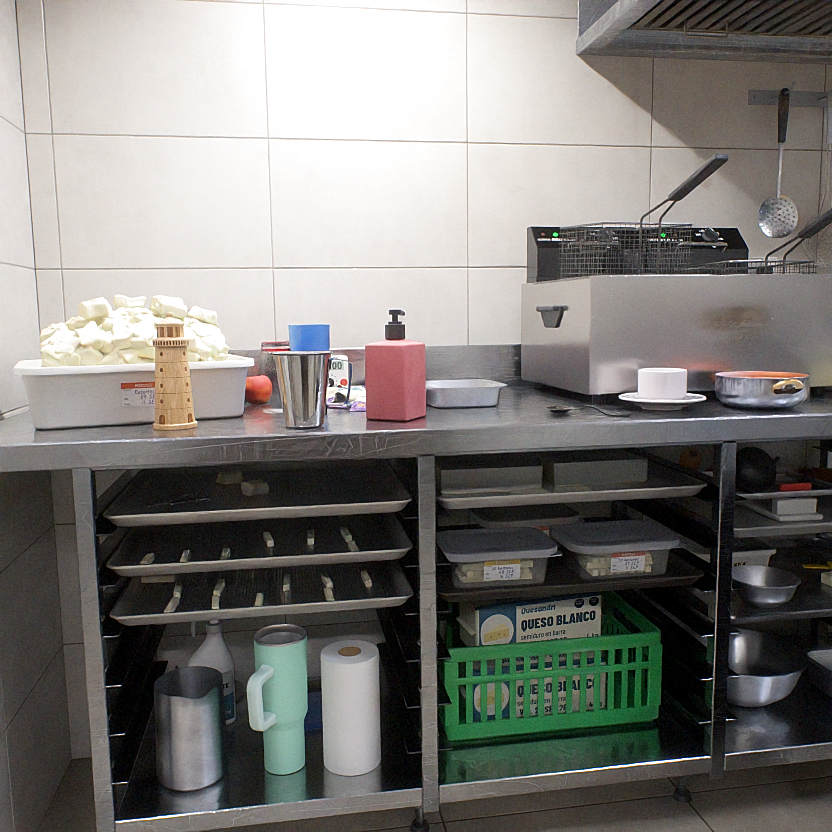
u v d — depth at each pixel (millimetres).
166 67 1697
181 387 1234
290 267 1791
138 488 1581
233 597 1472
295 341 1813
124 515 1308
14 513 1523
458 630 1966
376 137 1786
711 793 1687
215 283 1768
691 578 1499
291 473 1744
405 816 1624
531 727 1598
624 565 1533
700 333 1503
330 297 1813
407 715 1556
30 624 1594
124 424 1300
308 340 1817
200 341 1374
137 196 1719
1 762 1413
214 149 1733
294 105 1749
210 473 1749
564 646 1588
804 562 1902
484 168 1834
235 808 1383
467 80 1804
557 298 1611
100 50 1672
